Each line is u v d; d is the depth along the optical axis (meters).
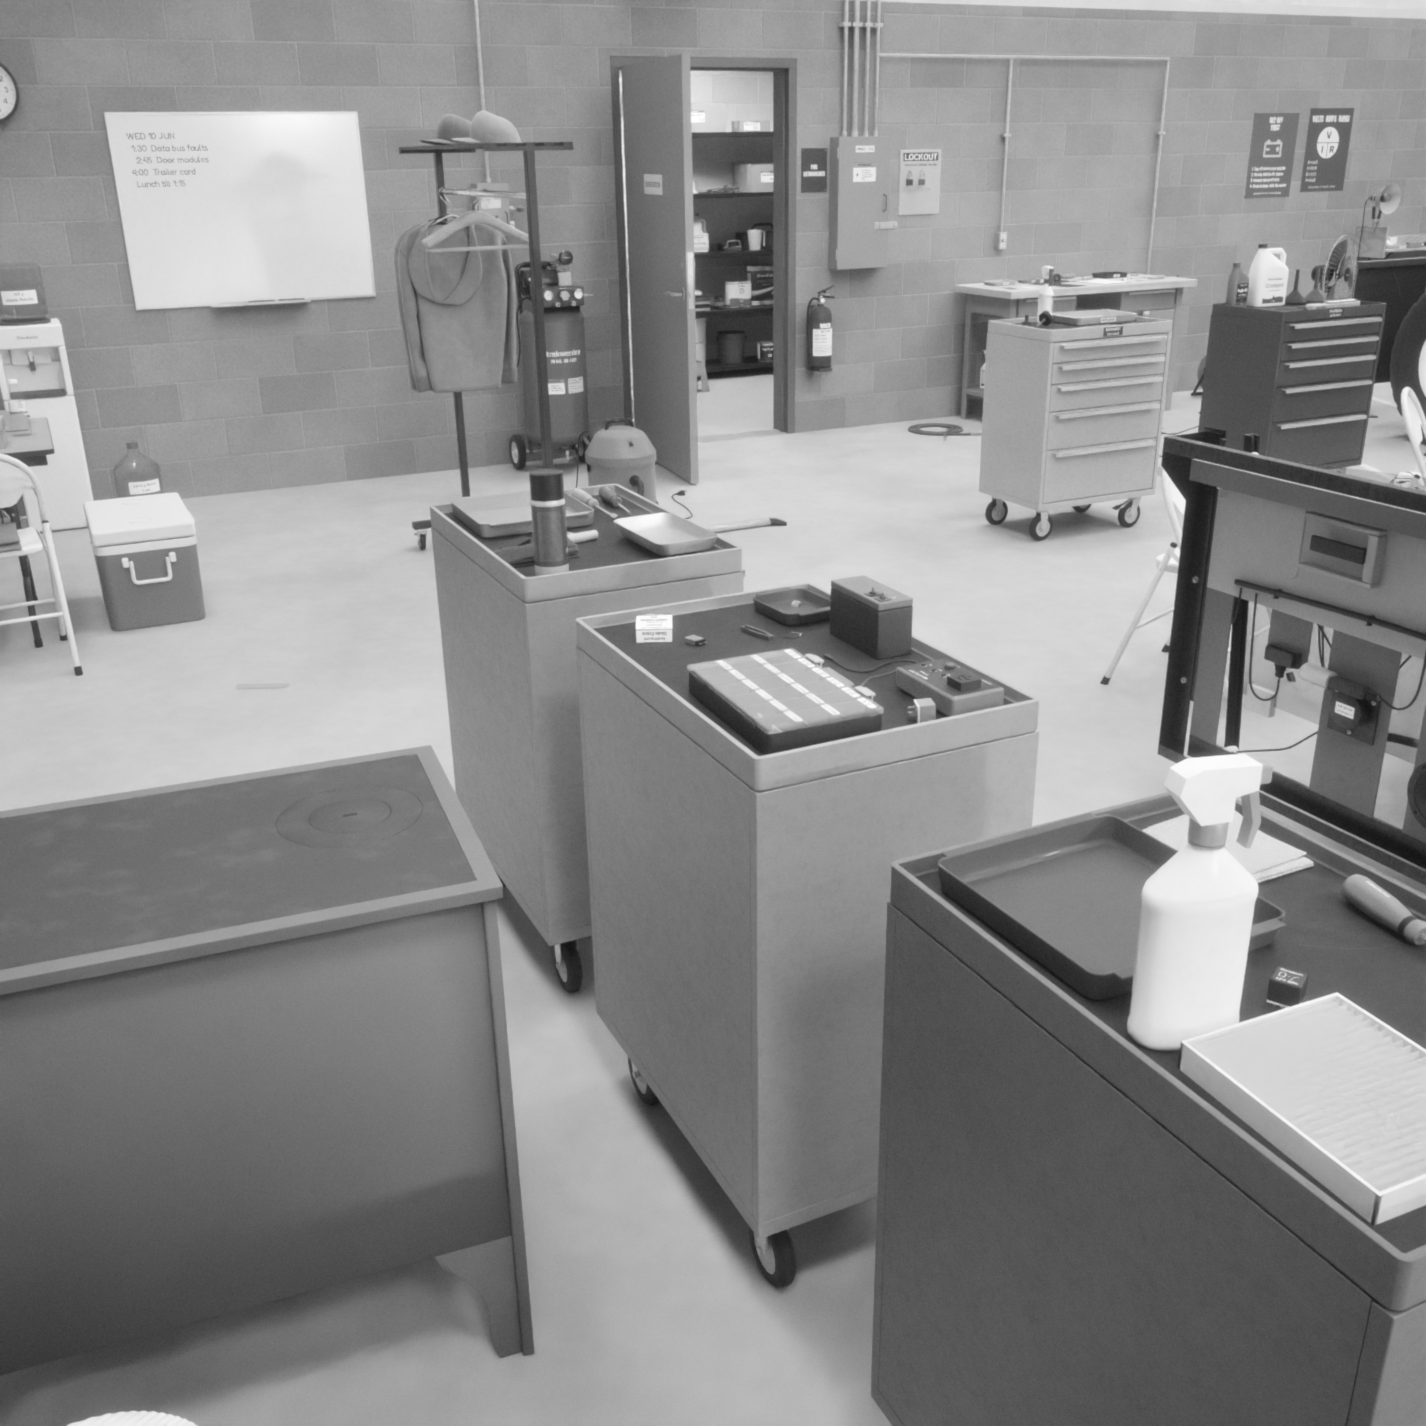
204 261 7.216
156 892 1.818
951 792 1.991
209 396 7.453
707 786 1.990
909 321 9.142
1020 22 8.775
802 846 1.907
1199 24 9.346
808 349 8.764
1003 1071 1.418
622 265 8.189
